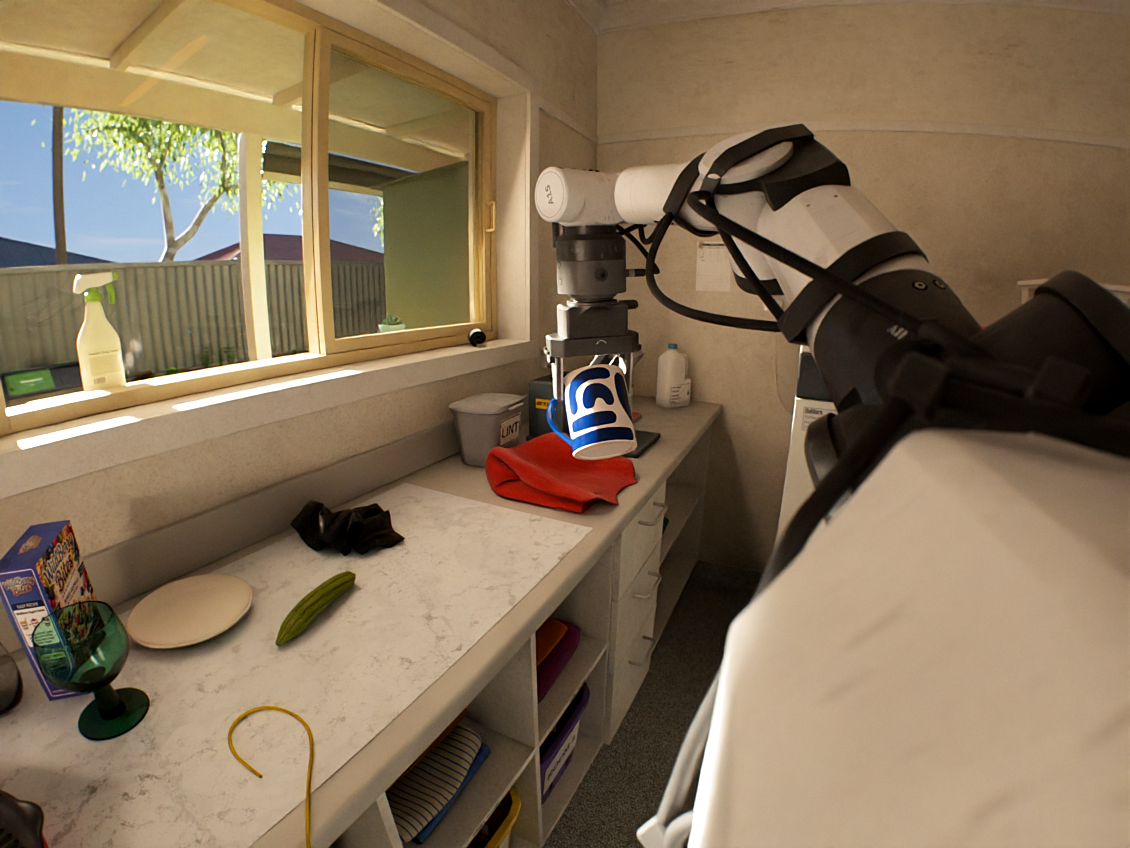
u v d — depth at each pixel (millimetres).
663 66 1928
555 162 1836
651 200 484
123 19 1301
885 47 1531
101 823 316
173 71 1808
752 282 316
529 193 1673
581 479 1255
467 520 1051
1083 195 1333
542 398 1561
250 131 2171
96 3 1155
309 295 1169
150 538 709
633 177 499
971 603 56
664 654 1853
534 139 1650
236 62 1861
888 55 1535
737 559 2286
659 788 1260
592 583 1198
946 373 101
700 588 2303
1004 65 1349
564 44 1769
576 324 616
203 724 468
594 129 2104
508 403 1367
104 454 636
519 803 892
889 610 69
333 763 450
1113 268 1335
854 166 1706
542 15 1599
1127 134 1194
